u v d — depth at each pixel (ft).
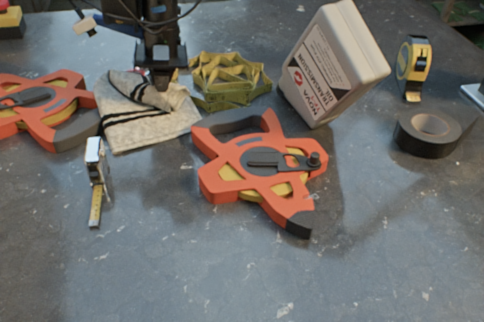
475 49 3.513
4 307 1.705
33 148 2.427
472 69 3.244
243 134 2.577
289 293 1.788
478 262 1.930
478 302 1.780
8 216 2.053
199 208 2.126
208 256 1.915
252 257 1.917
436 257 1.944
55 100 2.637
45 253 1.902
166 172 2.312
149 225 2.037
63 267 1.851
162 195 2.185
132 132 2.468
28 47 3.305
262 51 3.365
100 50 3.303
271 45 3.445
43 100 2.636
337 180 2.303
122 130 2.463
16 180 2.234
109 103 2.534
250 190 2.139
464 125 2.707
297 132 2.606
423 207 2.173
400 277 1.860
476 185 2.303
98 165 2.091
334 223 2.078
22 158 2.362
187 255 1.915
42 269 1.840
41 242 1.946
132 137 2.455
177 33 2.306
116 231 2.005
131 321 1.677
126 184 2.236
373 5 4.120
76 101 2.694
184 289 1.788
